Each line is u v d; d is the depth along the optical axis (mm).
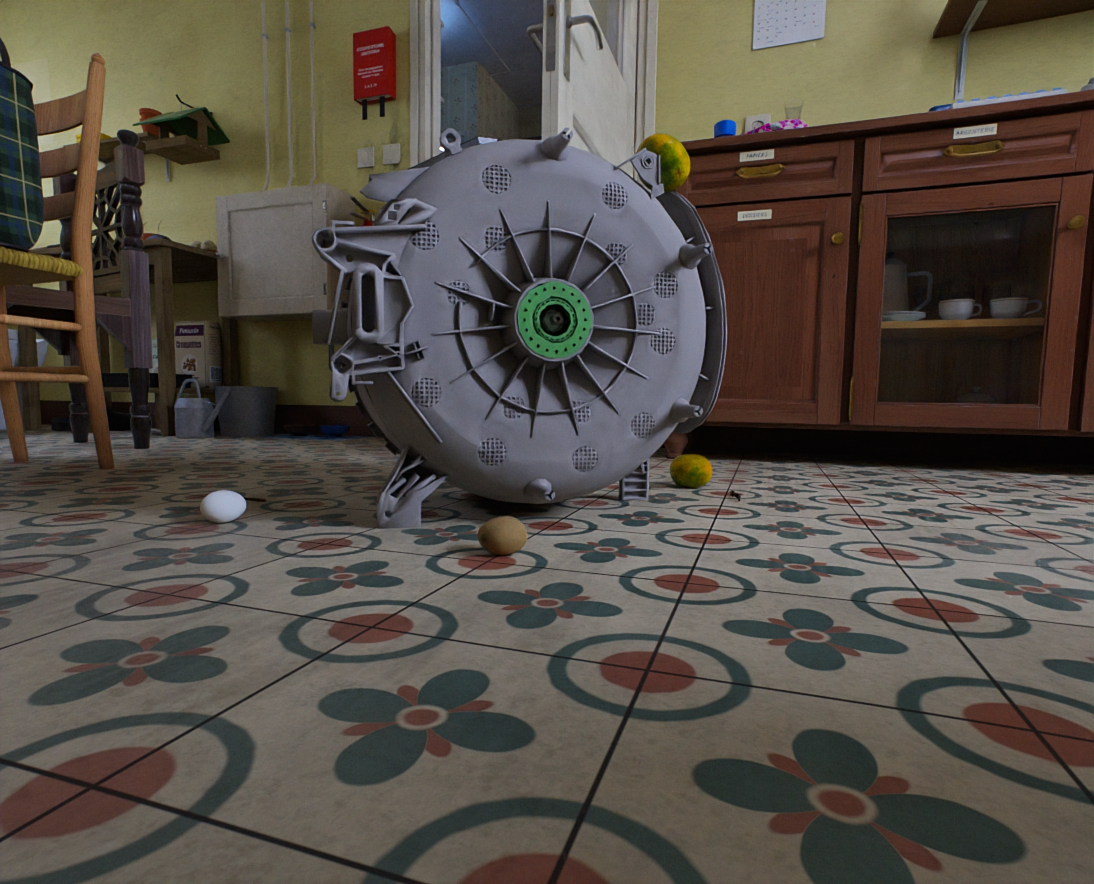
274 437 2470
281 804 255
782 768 285
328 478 1273
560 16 1389
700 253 819
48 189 3132
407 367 758
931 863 228
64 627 445
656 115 2135
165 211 2894
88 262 1315
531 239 793
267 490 1100
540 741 305
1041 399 1476
